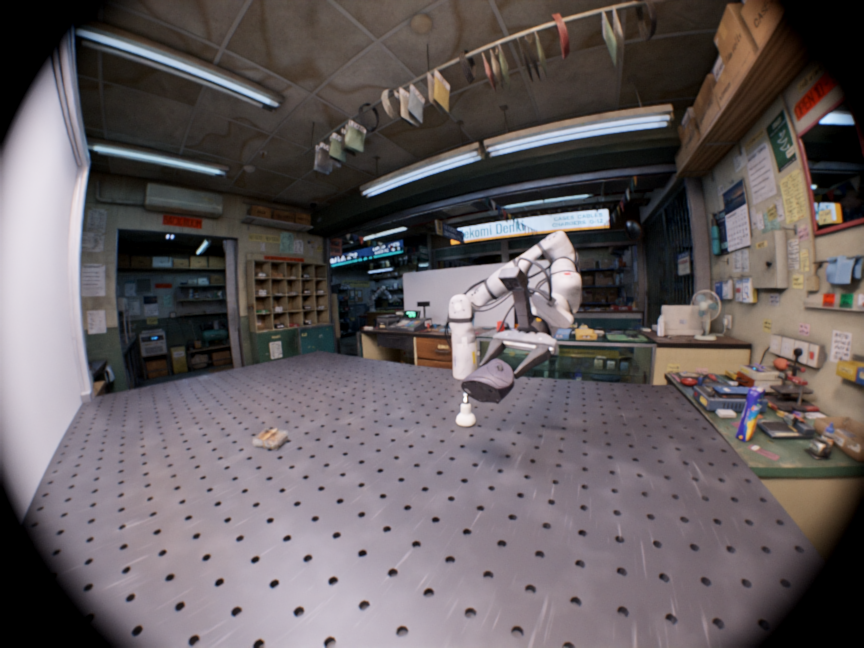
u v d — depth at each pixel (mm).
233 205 2420
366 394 836
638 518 250
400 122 1682
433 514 321
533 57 712
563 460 421
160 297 3614
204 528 234
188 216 2003
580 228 3650
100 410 476
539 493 345
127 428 427
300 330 3014
